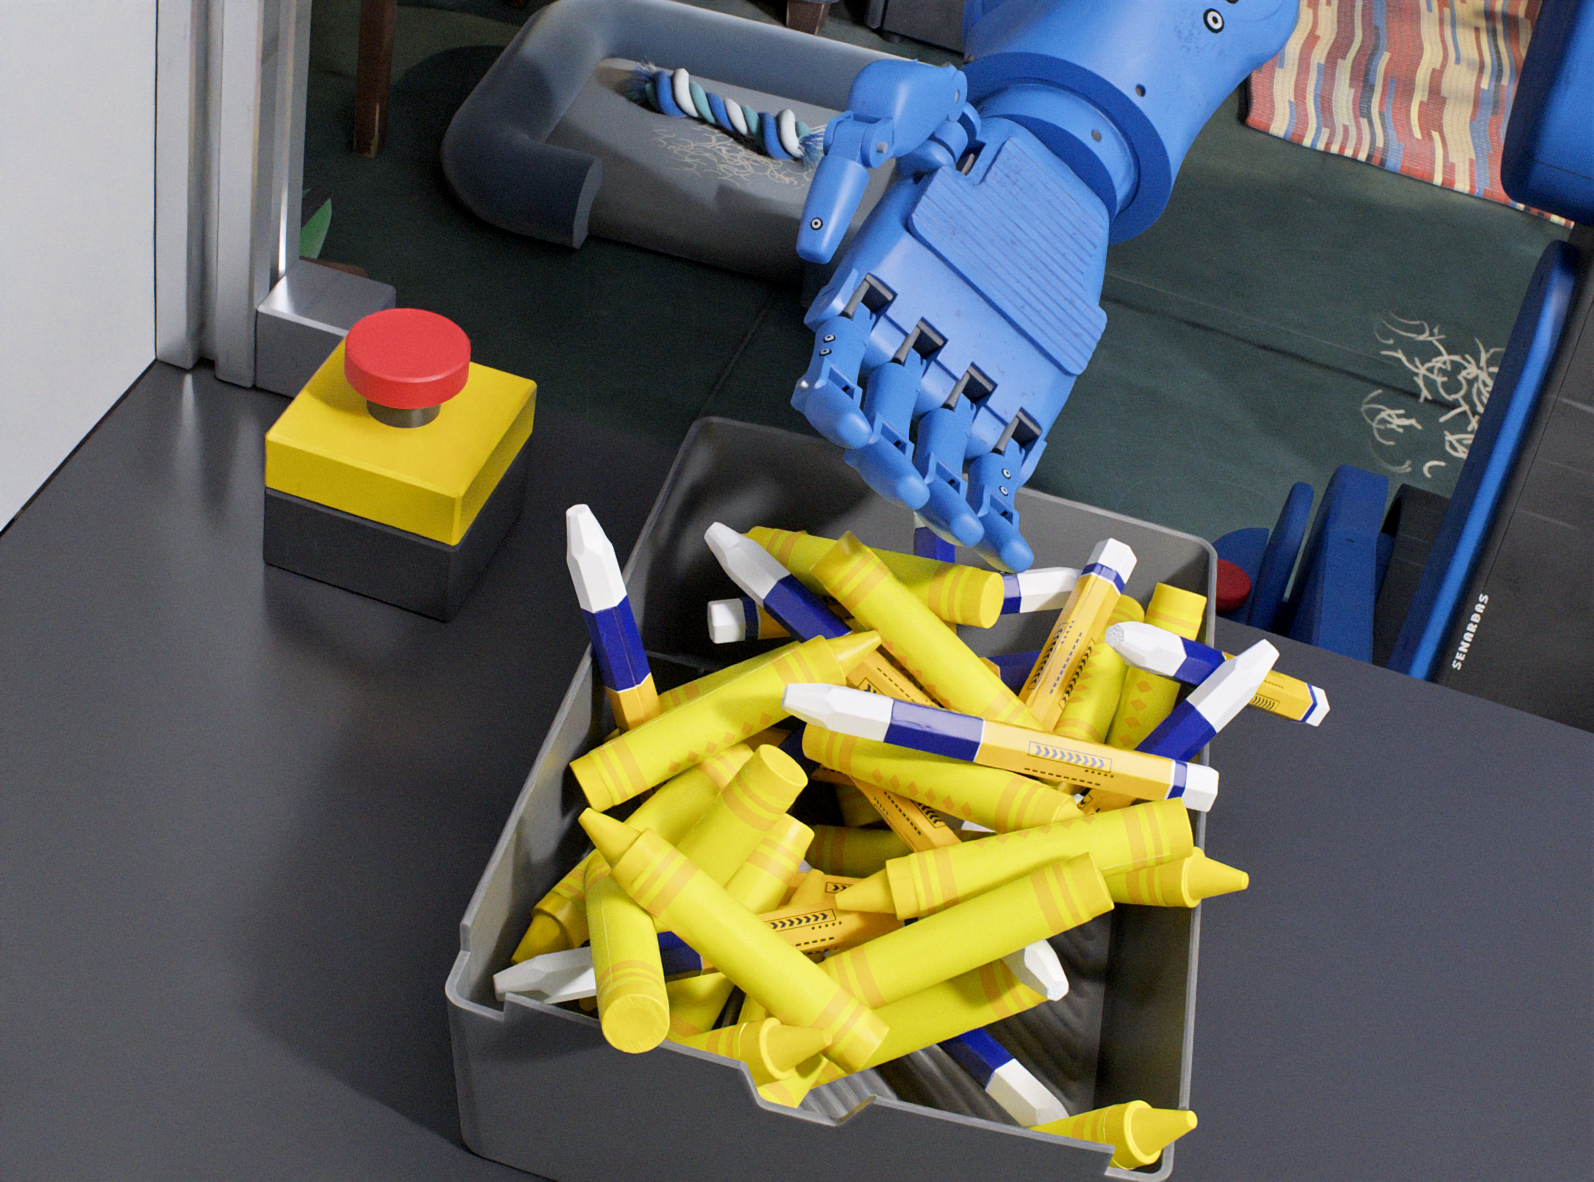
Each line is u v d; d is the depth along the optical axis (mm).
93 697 704
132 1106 593
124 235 780
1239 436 2343
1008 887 580
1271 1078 662
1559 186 975
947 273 669
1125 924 683
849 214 625
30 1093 590
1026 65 702
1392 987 696
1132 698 694
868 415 636
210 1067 607
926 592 658
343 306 819
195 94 765
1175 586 732
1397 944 711
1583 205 982
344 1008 631
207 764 691
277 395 833
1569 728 804
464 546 744
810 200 624
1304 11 3151
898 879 592
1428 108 2995
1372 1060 672
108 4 712
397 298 2298
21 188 696
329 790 692
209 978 630
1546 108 948
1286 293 2574
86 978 622
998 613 663
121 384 816
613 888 581
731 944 566
